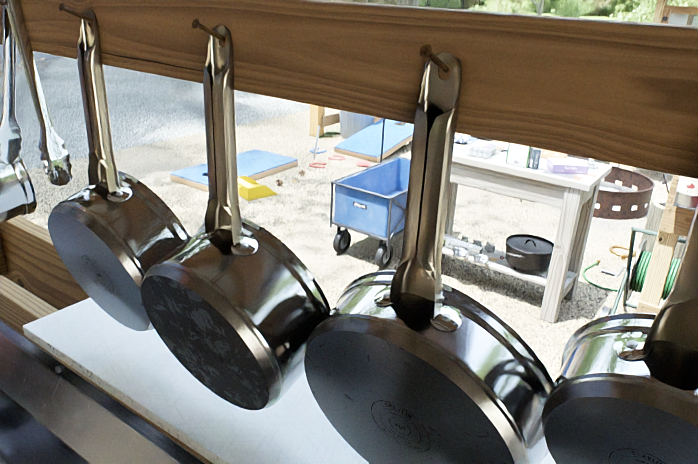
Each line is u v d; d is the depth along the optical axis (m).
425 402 0.506
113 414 0.961
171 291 0.619
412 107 0.465
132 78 11.019
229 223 0.644
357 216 4.025
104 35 0.676
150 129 7.459
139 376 0.865
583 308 3.703
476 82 0.428
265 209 5.042
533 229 4.898
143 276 0.717
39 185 5.342
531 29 0.394
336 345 0.541
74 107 8.442
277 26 0.522
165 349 0.931
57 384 1.043
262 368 0.595
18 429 1.115
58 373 1.047
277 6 0.515
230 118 0.579
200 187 5.409
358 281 0.586
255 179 5.747
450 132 0.438
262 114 8.610
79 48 0.687
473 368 0.470
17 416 1.096
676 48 0.348
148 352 0.921
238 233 0.623
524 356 0.496
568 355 0.469
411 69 0.456
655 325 0.400
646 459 0.400
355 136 7.036
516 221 5.058
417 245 0.502
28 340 1.085
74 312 1.019
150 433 0.902
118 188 0.745
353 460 0.732
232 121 0.582
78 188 5.311
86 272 0.802
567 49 0.384
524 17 0.395
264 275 0.611
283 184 5.684
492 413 0.465
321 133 7.522
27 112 8.013
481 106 0.431
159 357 0.910
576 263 3.697
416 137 0.450
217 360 0.652
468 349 0.479
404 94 0.466
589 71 0.380
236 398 0.684
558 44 0.387
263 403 0.643
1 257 1.482
